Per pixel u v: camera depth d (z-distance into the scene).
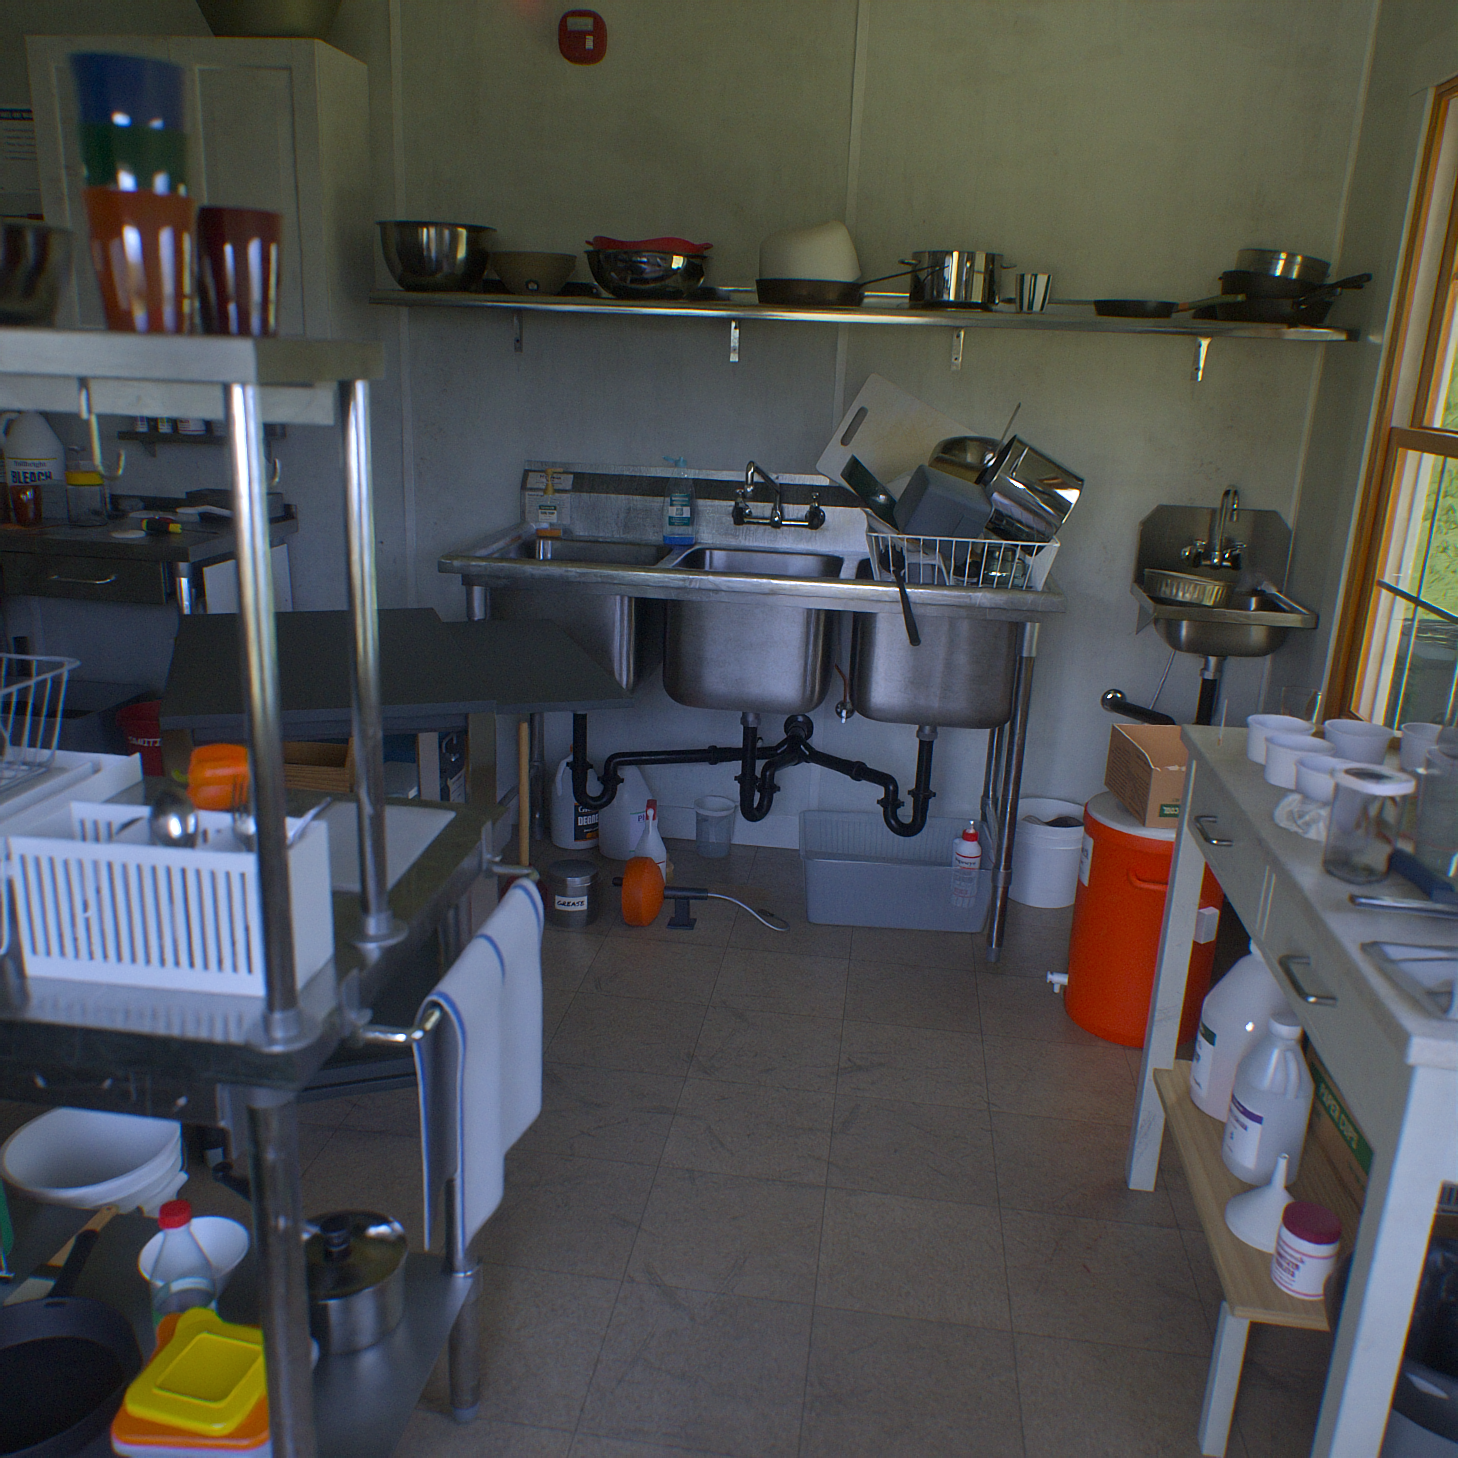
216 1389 1.310
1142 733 2.933
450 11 3.360
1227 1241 1.820
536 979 1.413
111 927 1.100
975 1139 2.465
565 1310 1.988
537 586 3.068
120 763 1.568
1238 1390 1.886
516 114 3.408
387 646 2.511
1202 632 3.220
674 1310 1.997
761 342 3.482
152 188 3.284
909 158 3.305
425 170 3.479
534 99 3.391
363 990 1.157
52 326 3.746
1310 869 1.537
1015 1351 1.942
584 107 3.379
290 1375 1.172
